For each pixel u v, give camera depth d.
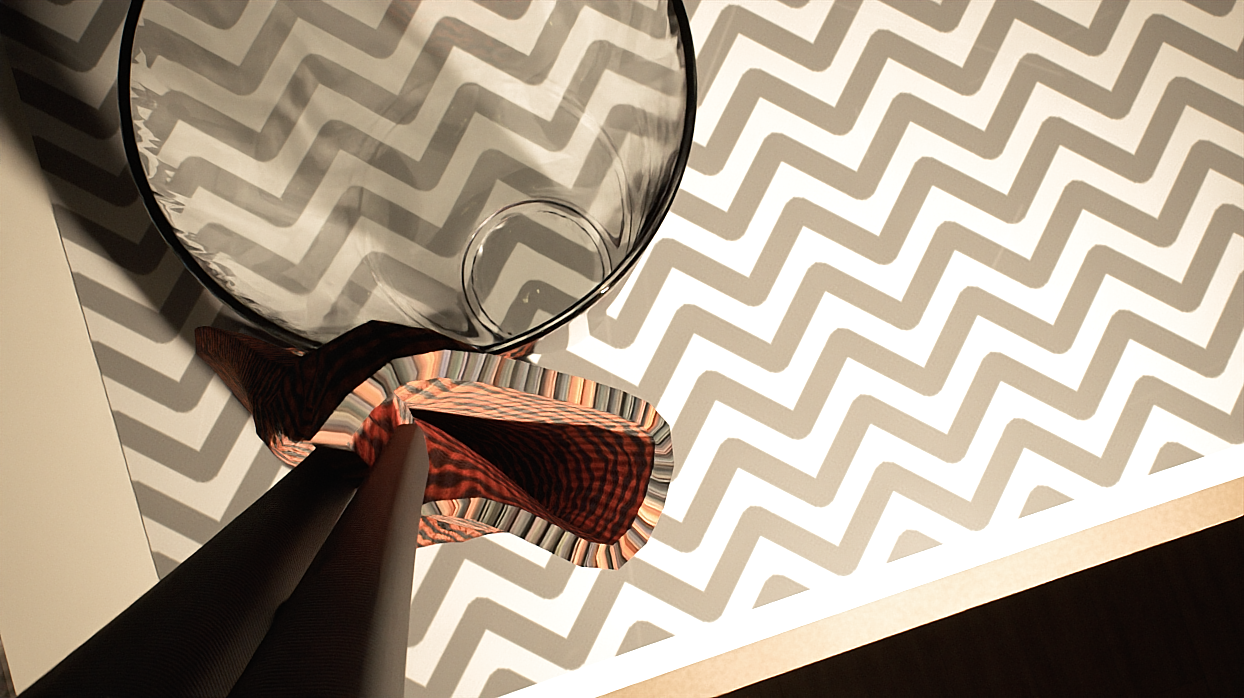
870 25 0.297
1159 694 1.142
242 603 0.071
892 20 0.297
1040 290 0.292
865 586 0.283
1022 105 0.297
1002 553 0.286
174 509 0.275
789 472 0.284
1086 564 0.287
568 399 0.104
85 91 0.284
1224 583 1.157
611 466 0.129
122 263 0.280
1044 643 1.141
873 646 1.131
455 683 0.274
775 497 0.283
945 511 0.285
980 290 0.291
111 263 0.280
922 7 0.298
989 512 0.286
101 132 0.283
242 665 0.071
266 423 0.116
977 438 0.287
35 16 0.285
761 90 0.294
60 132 0.282
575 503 0.137
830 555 0.282
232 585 0.071
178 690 0.062
